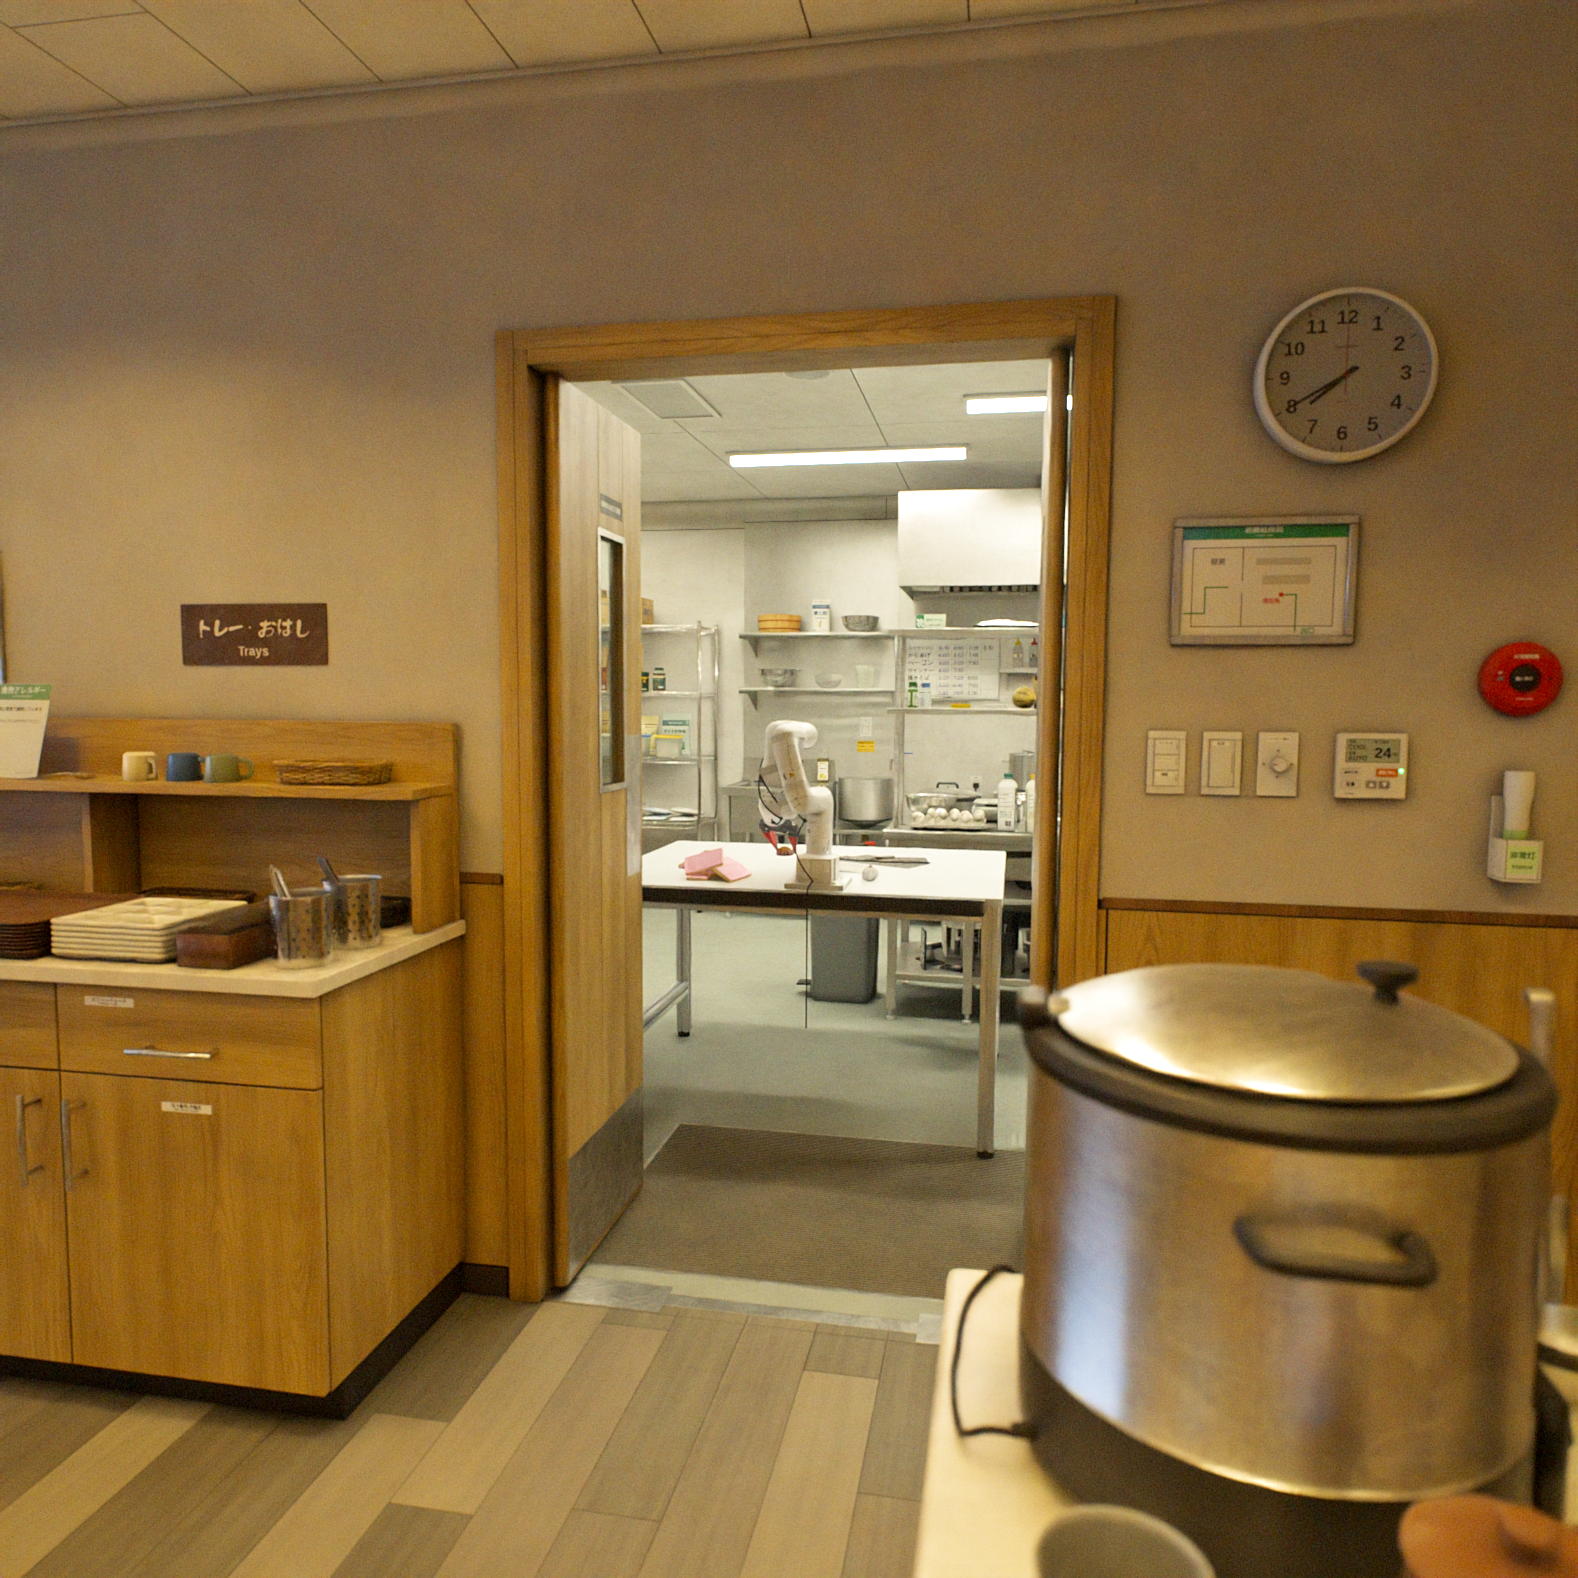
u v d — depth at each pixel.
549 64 2.249
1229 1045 0.692
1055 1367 0.755
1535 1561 0.491
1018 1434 0.776
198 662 2.516
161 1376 2.141
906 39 2.128
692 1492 1.891
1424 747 2.056
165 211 2.446
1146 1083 0.681
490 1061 2.462
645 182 2.243
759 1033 4.469
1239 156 2.036
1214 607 2.100
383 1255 2.170
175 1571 1.719
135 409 2.498
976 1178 3.133
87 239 2.487
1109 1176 0.701
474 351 2.339
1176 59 2.043
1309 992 0.774
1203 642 2.102
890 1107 3.671
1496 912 2.055
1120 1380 0.702
